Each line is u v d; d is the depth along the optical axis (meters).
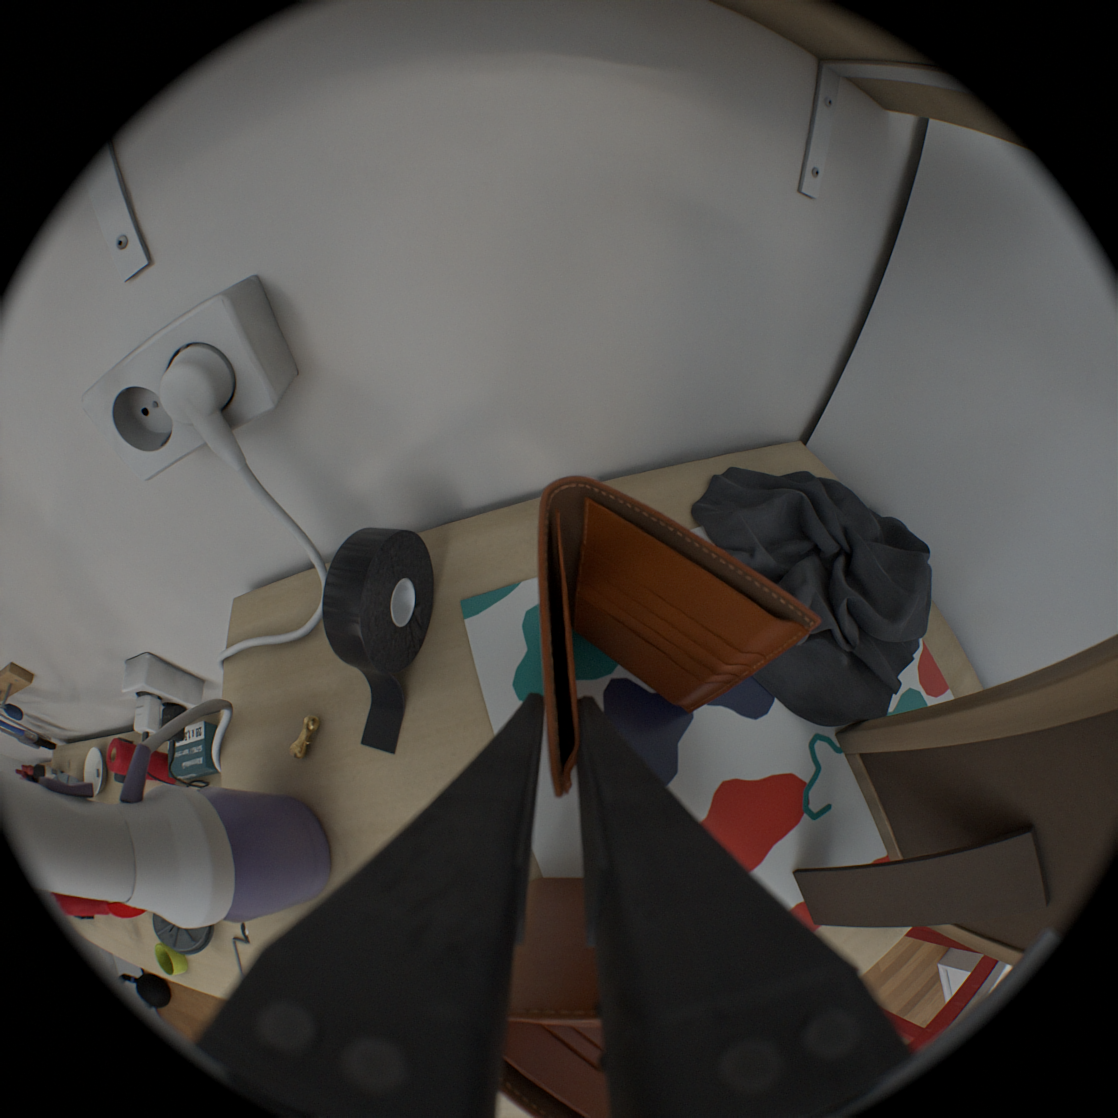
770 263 0.182
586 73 0.067
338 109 0.053
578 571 0.158
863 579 0.209
